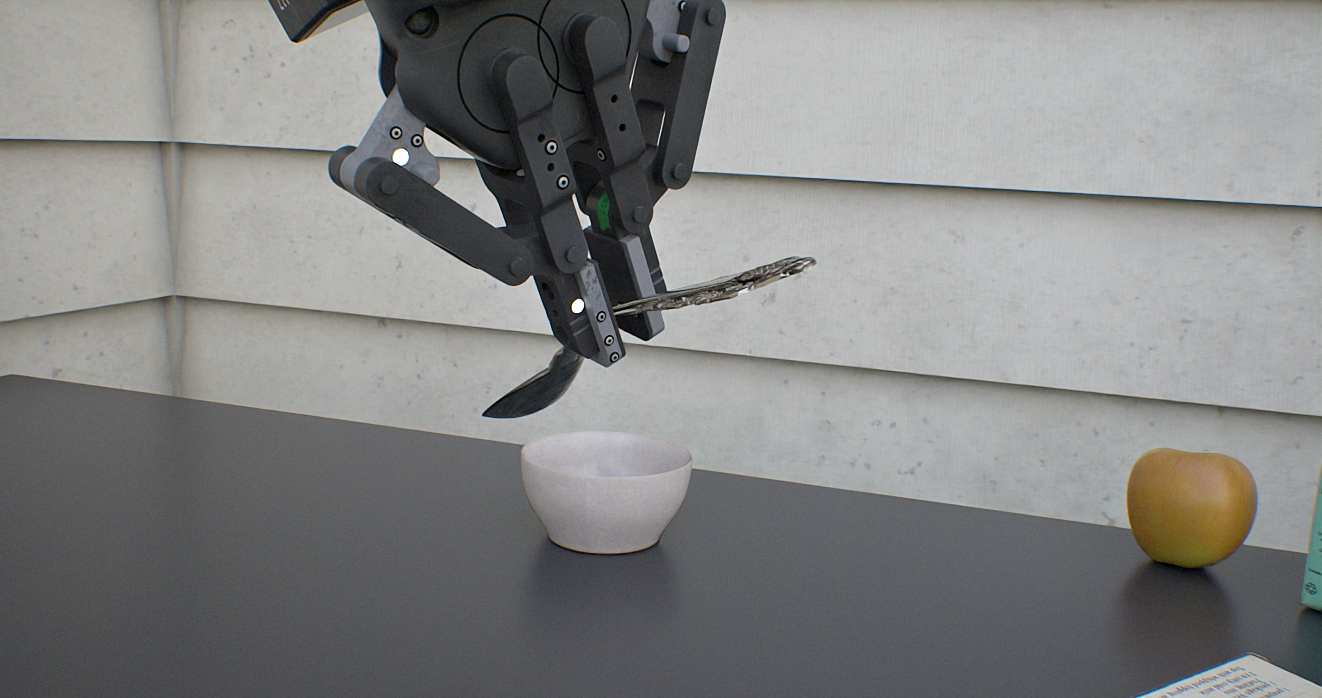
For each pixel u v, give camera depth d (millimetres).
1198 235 985
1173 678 532
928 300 1056
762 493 782
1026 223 1027
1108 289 1008
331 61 1220
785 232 1094
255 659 507
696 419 1146
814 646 547
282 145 1242
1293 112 944
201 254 1300
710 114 1095
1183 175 970
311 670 499
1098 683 523
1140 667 542
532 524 699
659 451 715
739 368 1131
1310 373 962
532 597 589
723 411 1137
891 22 1041
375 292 1233
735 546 677
